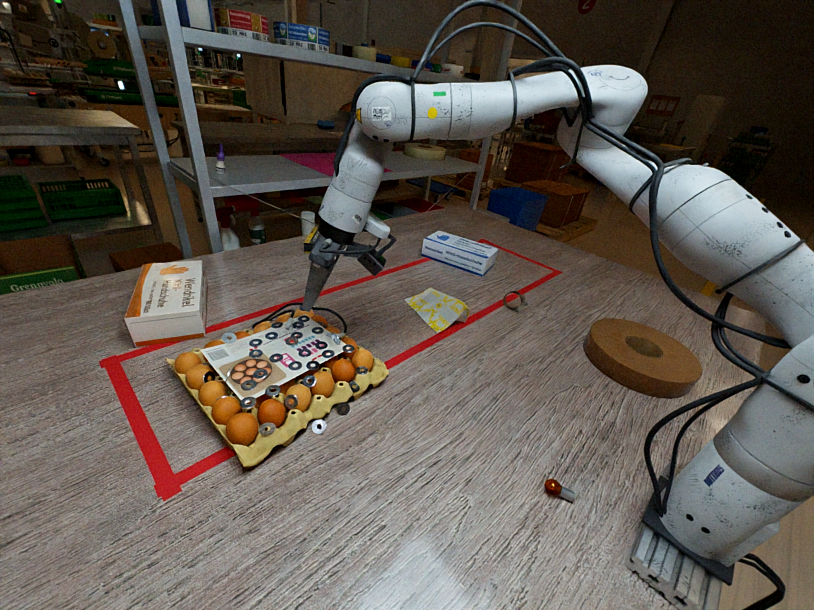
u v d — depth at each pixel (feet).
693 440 2.189
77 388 1.978
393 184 13.549
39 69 14.417
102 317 2.513
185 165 4.029
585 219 13.851
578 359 2.756
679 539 1.525
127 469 1.632
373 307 3.040
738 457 1.292
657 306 3.699
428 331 2.836
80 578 1.282
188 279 2.639
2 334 2.259
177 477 1.627
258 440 1.712
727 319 3.636
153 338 2.317
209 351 1.987
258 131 9.121
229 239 4.680
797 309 1.241
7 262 5.872
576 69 1.398
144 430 1.807
